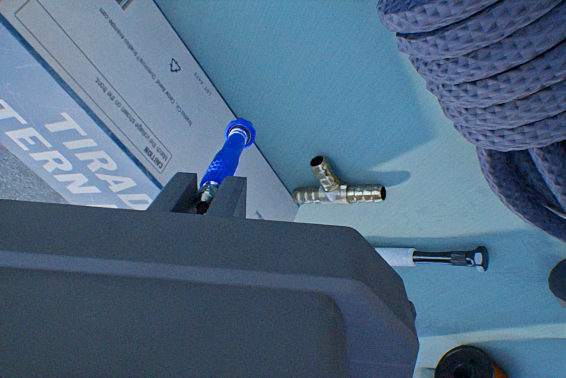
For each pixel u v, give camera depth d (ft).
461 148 1.056
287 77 1.073
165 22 1.053
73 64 0.880
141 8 1.003
